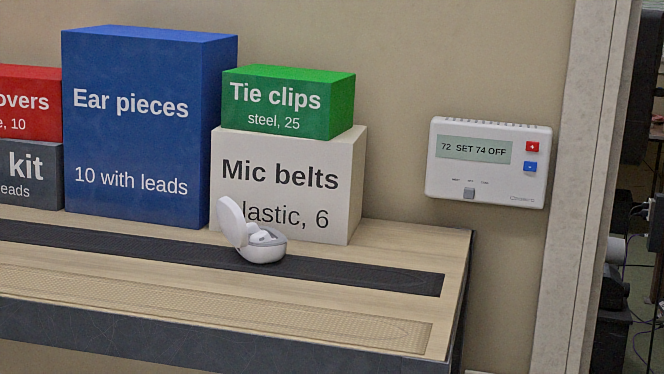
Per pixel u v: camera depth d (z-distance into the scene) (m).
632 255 5.660
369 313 0.737
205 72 0.894
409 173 0.996
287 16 0.983
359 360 0.672
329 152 0.882
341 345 0.674
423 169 0.991
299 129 0.884
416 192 1.000
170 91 0.897
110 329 0.714
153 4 1.014
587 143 0.933
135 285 0.763
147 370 1.136
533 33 0.929
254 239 0.824
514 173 0.944
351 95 0.934
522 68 0.941
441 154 0.956
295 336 0.685
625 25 0.896
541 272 0.984
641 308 4.777
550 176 0.962
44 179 0.956
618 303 3.589
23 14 1.052
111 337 0.716
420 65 0.964
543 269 0.977
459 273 0.844
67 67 0.920
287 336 0.684
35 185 0.961
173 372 1.129
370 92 0.983
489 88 0.953
